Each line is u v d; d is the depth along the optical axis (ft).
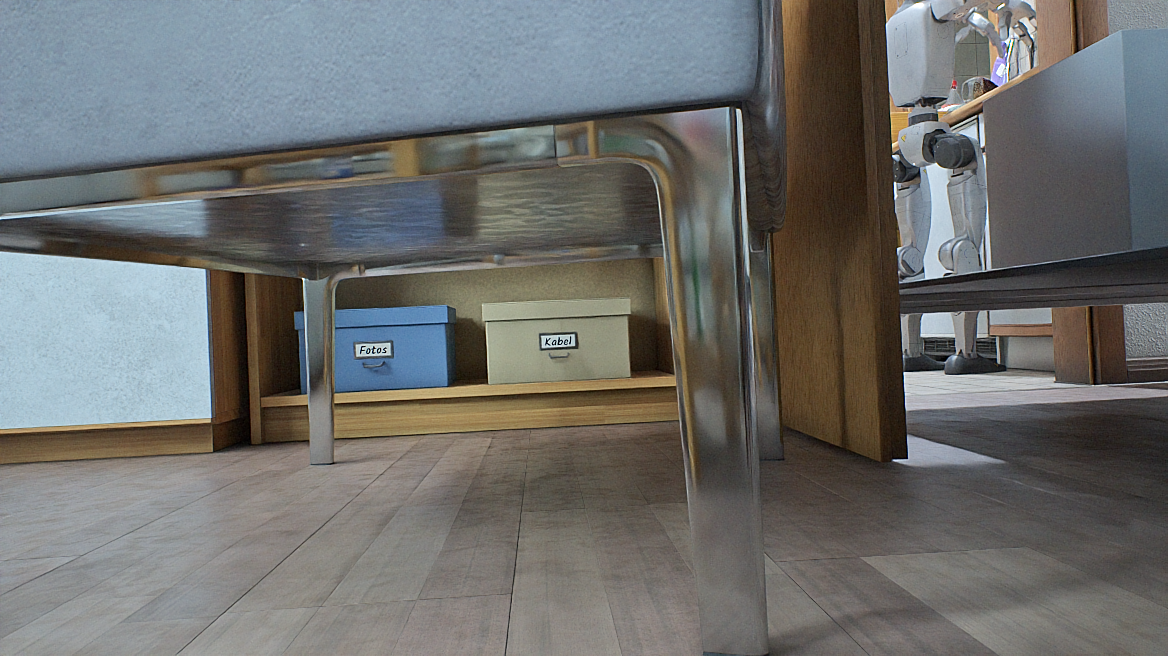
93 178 1.787
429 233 3.079
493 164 1.584
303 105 1.618
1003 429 4.200
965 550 2.085
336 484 3.482
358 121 1.597
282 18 1.622
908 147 8.616
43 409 4.580
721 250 1.477
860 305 3.384
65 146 1.749
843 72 3.456
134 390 4.608
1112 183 3.836
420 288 6.005
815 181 3.857
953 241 8.222
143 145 1.710
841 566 1.994
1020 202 4.549
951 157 8.180
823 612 1.686
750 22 1.428
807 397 4.118
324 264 4.054
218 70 1.660
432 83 1.553
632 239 3.613
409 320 5.177
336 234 2.987
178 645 1.675
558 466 3.674
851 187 3.423
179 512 3.047
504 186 2.180
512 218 2.784
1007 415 4.761
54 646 1.707
